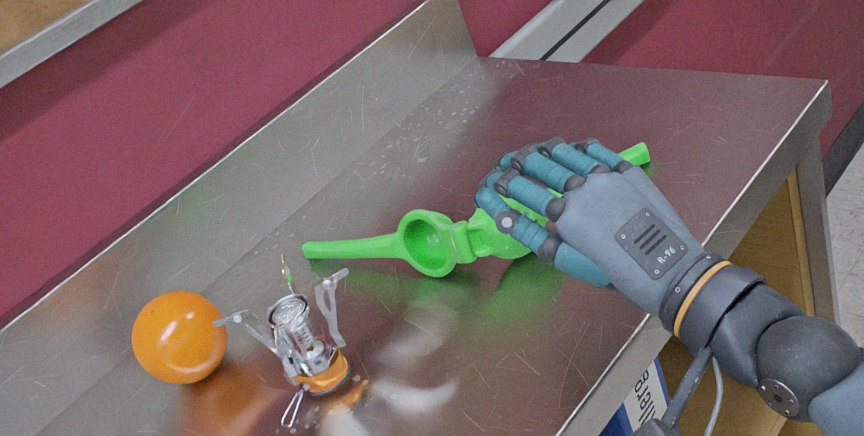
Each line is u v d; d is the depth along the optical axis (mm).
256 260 868
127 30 780
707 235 669
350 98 944
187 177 838
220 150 862
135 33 786
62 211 767
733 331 517
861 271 1801
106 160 788
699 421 1039
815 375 486
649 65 1398
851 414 469
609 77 918
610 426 838
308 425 652
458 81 1035
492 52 1129
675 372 1110
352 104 948
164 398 740
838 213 1960
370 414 639
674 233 564
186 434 692
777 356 499
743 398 1043
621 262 557
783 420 1015
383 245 753
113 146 790
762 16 1646
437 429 605
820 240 904
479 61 1060
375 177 919
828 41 1885
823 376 485
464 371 641
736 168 722
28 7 703
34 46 704
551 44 1161
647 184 586
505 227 590
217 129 863
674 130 797
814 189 868
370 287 765
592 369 600
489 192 595
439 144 928
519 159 608
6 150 725
